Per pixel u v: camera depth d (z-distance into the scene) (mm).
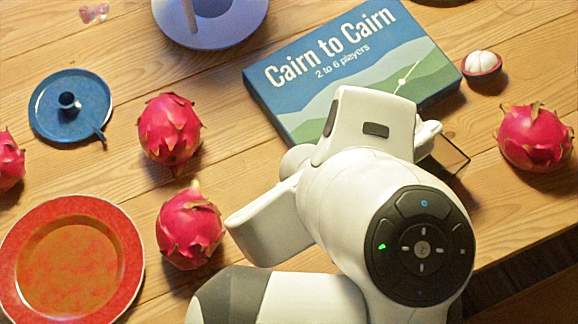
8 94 1189
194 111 1114
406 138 592
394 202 453
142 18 1240
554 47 1212
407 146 592
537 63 1201
